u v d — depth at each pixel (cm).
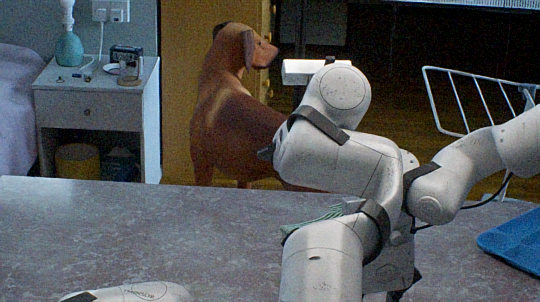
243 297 183.6
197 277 189.6
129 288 119.2
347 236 102.8
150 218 211.0
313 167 112.3
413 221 156.3
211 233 205.8
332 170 112.5
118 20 391.6
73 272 189.6
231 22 359.0
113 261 194.0
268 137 321.0
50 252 196.2
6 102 364.7
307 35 577.7
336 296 96.6
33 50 405.6
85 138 418.4
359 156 112.5
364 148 113.0
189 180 424.7
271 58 361.8
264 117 324.8
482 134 146.1
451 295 185.8
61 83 370.9
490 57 580.7
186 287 186.1
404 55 583.6
